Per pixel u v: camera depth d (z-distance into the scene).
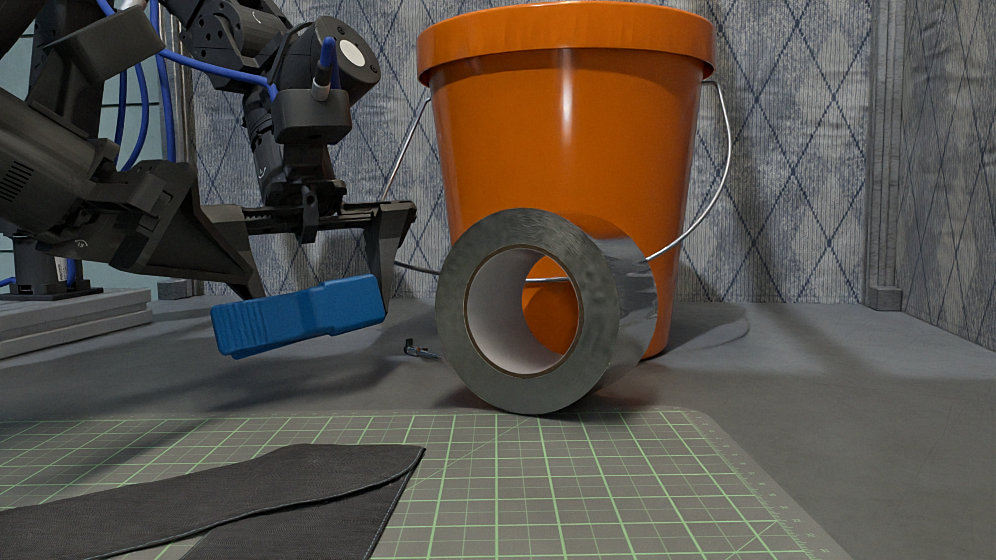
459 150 0.578
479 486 0.329
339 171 1.019
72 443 0.397
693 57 0.565
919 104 0.788
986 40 0.634
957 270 0.689
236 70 0.542
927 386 0.504
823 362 0.582
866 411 0.447
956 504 0.310
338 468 0.342
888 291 0.836
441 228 0.998
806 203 0.900
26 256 0.726
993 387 0.499
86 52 0.363
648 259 0.541
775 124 0.898
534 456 0.367
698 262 0.934
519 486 0.328
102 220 0.392
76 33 0.362
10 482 0.342
